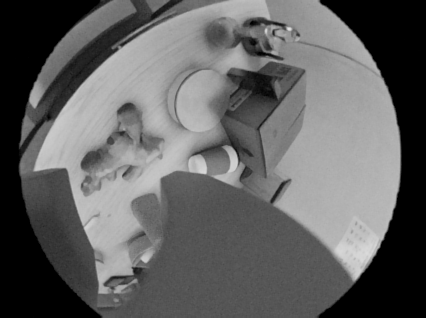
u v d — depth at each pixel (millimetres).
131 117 161
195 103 210
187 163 315
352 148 484
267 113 232
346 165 469
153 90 188
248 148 317
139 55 145
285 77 258
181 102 194
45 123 479
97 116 151
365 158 427
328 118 613
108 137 176
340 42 529
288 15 685
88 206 194
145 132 215
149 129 218
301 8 525
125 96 165
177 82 192
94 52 413
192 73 184
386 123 394
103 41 408
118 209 246
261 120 230
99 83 131
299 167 569
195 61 202
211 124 254
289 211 500
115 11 289
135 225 301
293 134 372
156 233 220
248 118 242
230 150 320
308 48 838
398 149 286
